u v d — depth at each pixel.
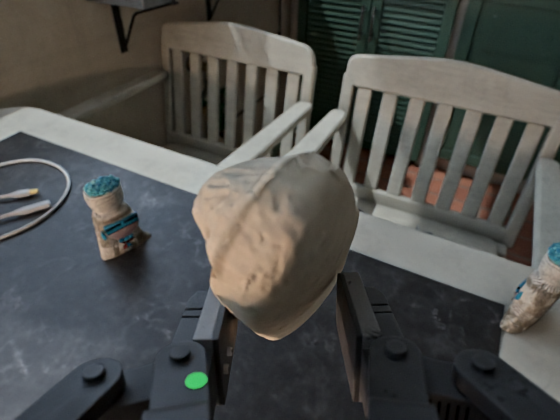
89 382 0.086
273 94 1.069
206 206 0.087
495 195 1.845
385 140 0.987
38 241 0.487
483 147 1.804
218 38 1.067
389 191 1.042
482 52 1.591
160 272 0.453
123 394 0.089
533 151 0.851
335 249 0.090
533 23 1.456
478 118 0.871
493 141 0.878
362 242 0.500
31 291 0.427
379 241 0.502
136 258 0.469
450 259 0.480
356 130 1.009
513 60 1.555
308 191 0.075
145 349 0.377
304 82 1.009
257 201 0.075
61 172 0.604
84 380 0.086
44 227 0.507
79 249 0.478
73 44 0.980
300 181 0.077
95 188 0.417
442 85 0.871
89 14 0.992
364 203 1.070
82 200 0.552
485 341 0.391
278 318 0.105
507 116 0.841
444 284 0.447
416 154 1.971
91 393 0.083
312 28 1.860
